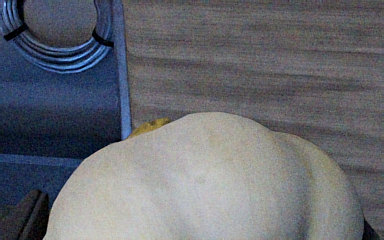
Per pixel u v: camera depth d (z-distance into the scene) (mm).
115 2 146
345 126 147
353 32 137
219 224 75
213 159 77
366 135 147
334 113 146
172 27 144
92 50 855
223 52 144
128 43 148
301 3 136
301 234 79
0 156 930
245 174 76
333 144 149
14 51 911
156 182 77
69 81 917
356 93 143
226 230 75
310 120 148
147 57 148
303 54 141
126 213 75
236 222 75
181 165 78
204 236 76
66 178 1175
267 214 76
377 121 145
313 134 149
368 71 140
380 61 138
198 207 76
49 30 886
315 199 81
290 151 82
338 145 149
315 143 150
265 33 140
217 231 76
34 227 97
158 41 146
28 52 874
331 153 151
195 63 147
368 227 101
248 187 76
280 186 77
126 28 147
